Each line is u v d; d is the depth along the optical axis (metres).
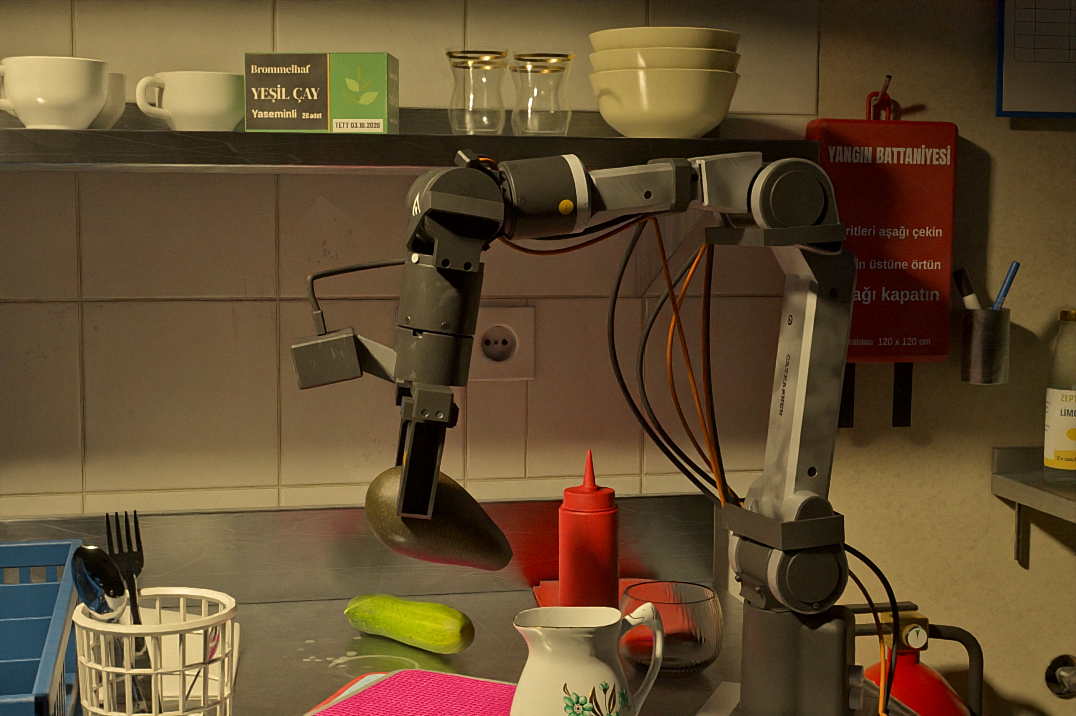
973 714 1.757
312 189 1.634
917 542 1.824
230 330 1.630
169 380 1.622
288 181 1.628
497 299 1.688
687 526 1.738
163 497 1.632
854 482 1.800
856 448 1.796
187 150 1.314
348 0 1.624
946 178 1.739
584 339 1.713
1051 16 1.777
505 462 1.707
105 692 1.074
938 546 1.830
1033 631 1.868
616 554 1.355
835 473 1.793
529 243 1.689
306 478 1.662
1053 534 1.861
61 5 1.564
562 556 1.356
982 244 1.805
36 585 1.357
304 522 1.645
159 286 1.611
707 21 1.708
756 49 1.723
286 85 1.420
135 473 1.623
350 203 1.644
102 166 1.338
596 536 1.340
